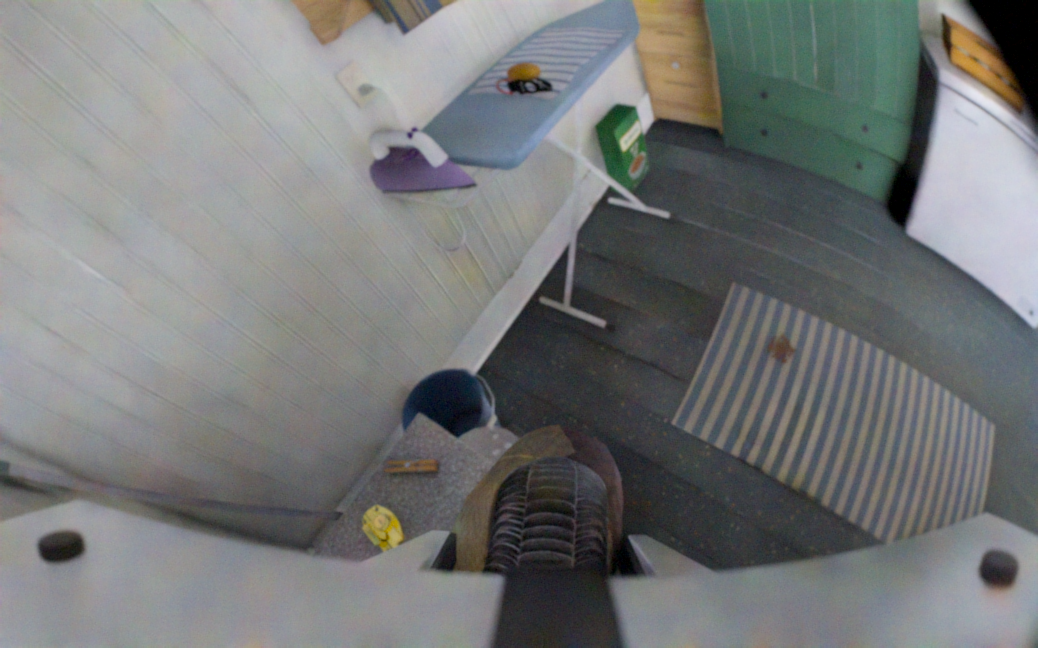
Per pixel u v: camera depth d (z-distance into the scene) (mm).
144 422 909
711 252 1357
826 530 814
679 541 1059
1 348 594
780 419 1015
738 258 1287
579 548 87
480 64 1046
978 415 513
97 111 538
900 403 763
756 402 1079
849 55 576
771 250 1220
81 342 729
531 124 784
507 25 1019
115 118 572
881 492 730
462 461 503
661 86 1540
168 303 839
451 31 929
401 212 1145
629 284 1493
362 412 1395
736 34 915
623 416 1310
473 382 1380
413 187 874
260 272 960
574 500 91
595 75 789
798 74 846
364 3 734
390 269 1213
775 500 944
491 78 972
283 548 1369
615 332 1445
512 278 1591
